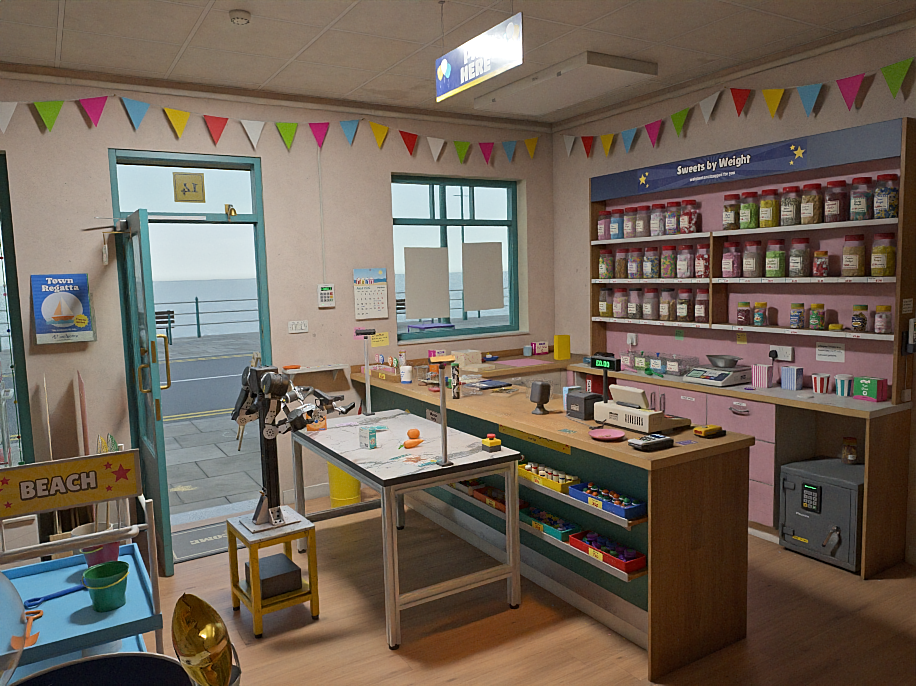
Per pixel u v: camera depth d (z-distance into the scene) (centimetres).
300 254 496.6
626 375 492.0
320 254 504.4
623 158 535.6
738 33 384.0
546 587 357.5
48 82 408.8
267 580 324.2
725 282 445.0
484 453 332.0
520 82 462.6
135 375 439.9
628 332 544.2
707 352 480.7
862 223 368.4
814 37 394.6
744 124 443.1
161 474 379.6
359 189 516.3
